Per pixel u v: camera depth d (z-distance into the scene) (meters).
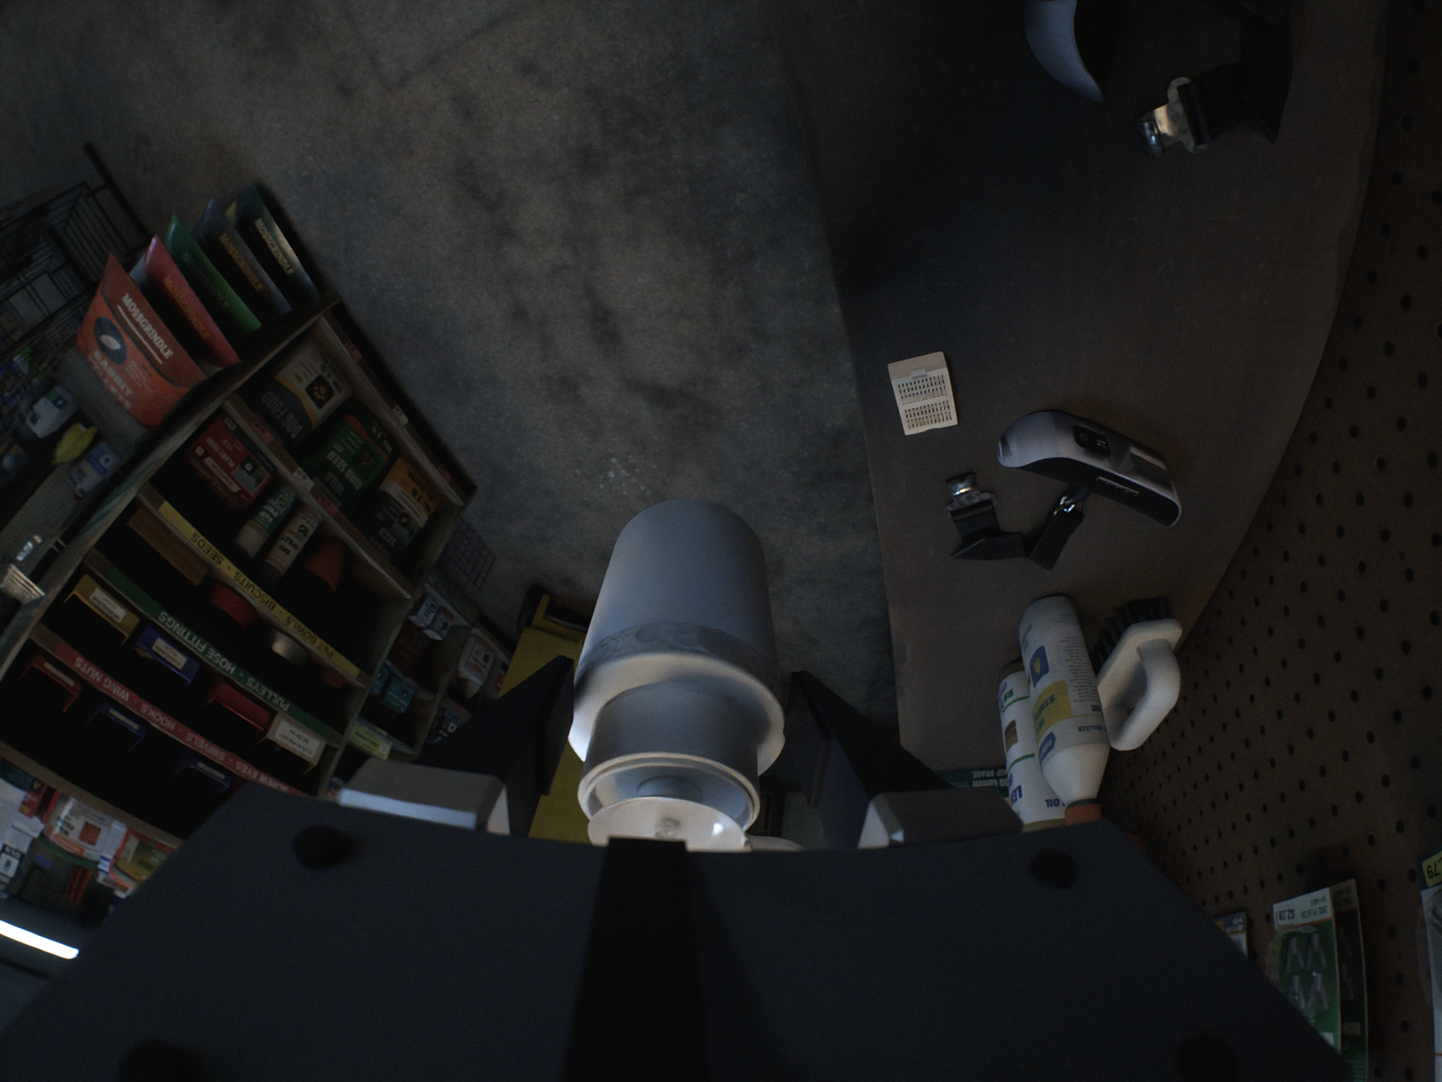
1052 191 0.173
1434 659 0.120
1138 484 0.238
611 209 0.999
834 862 0.058
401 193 0.982
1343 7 0.068
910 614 0.404
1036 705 0.343
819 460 1.440
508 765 0.082
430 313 1.228
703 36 0.720
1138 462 0.249
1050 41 0.120
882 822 0.073
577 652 1.970
